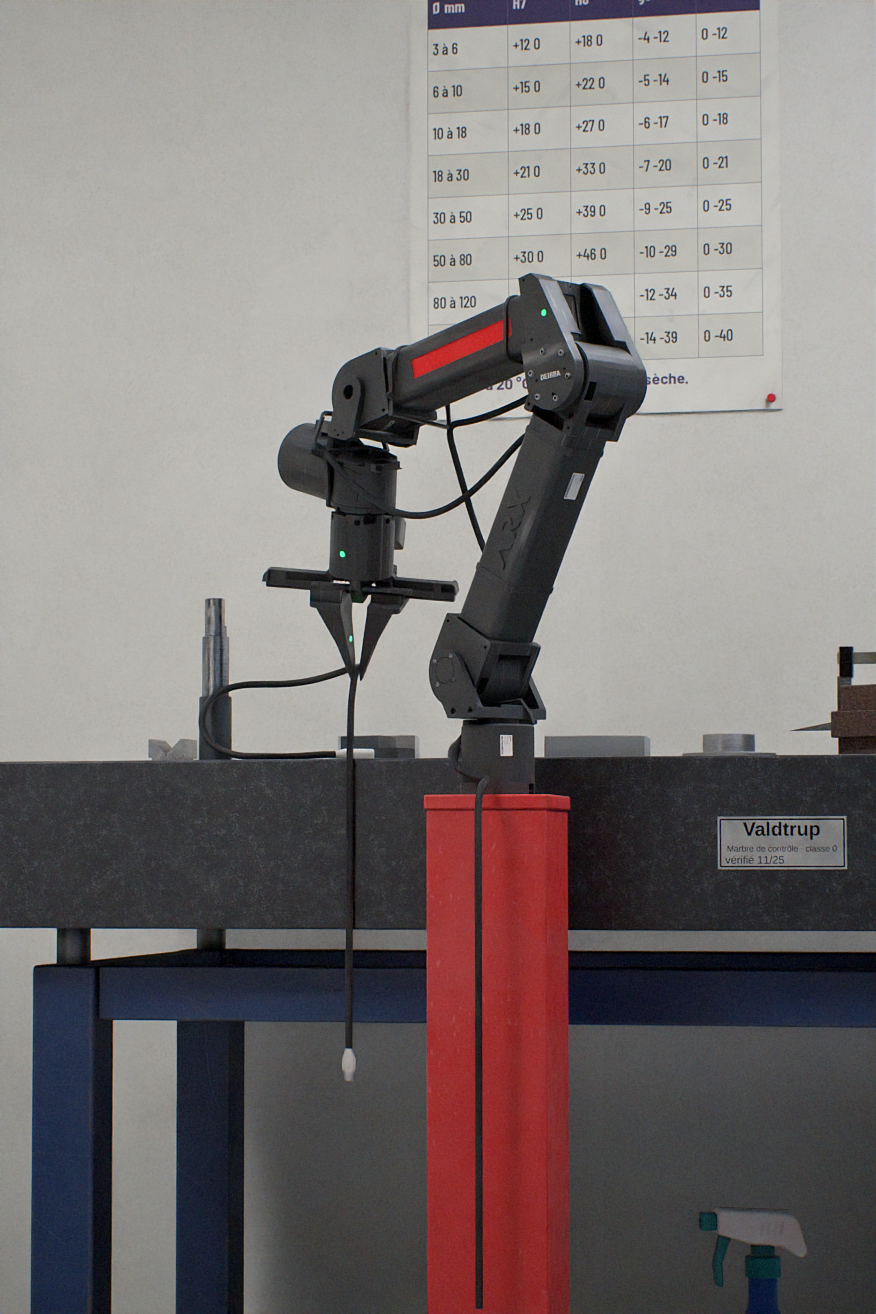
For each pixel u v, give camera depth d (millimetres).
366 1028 3377
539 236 3395
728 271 3348
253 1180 3392
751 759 2592
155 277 3489
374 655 3404
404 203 3433
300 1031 3392
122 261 3499
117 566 3475
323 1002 2728
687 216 3361
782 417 3326
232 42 3490
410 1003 2711
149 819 2701
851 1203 3252
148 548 3469
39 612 3491
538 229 3396
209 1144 3194
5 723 3490
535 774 2631
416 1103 3359
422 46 3439
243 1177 3239
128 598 3469
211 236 3479
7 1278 3444
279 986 2737
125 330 3493
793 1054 3276
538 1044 2445
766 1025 2644
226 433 3459
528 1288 2433
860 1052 3261
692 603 3333
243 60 3485
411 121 3436
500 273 3402
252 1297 3383
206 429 3464
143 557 3469
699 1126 3292
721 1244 2763
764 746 3306
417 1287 3344
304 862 2668
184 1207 3195
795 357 3328
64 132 3525
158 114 3502
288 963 3200
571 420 2434
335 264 3445
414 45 3441
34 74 3538
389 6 3453
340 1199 3369
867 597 3293
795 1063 3275
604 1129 3313
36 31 3541
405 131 3439
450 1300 2446
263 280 3462
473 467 3395
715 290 3349
